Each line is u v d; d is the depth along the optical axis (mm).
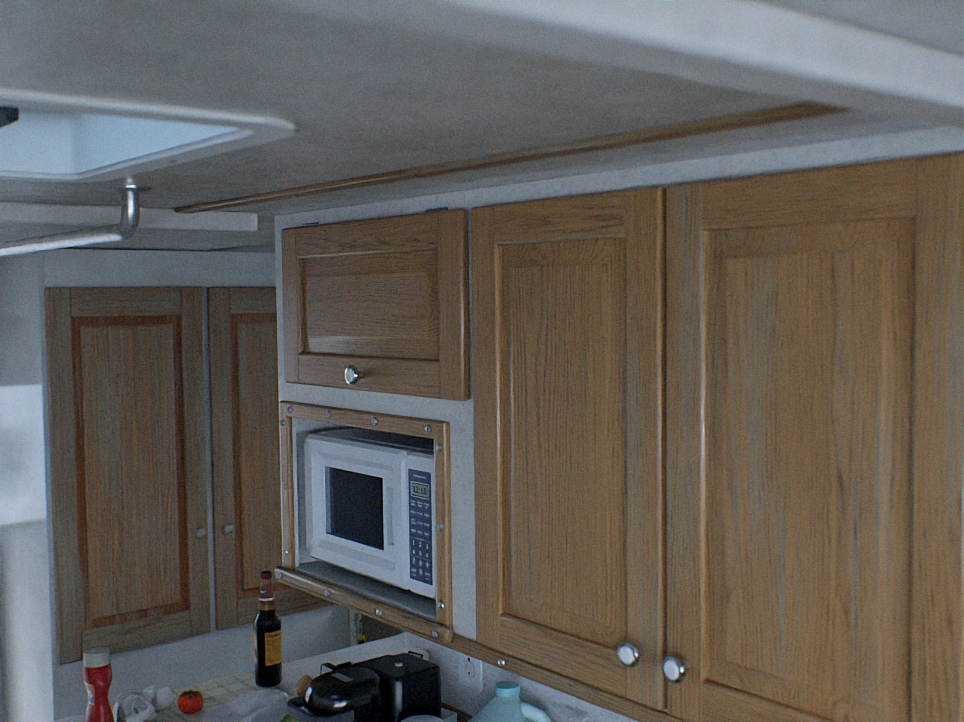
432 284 1669
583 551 1433
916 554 1072
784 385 1182
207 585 3445
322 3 460
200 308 3395
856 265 1109
